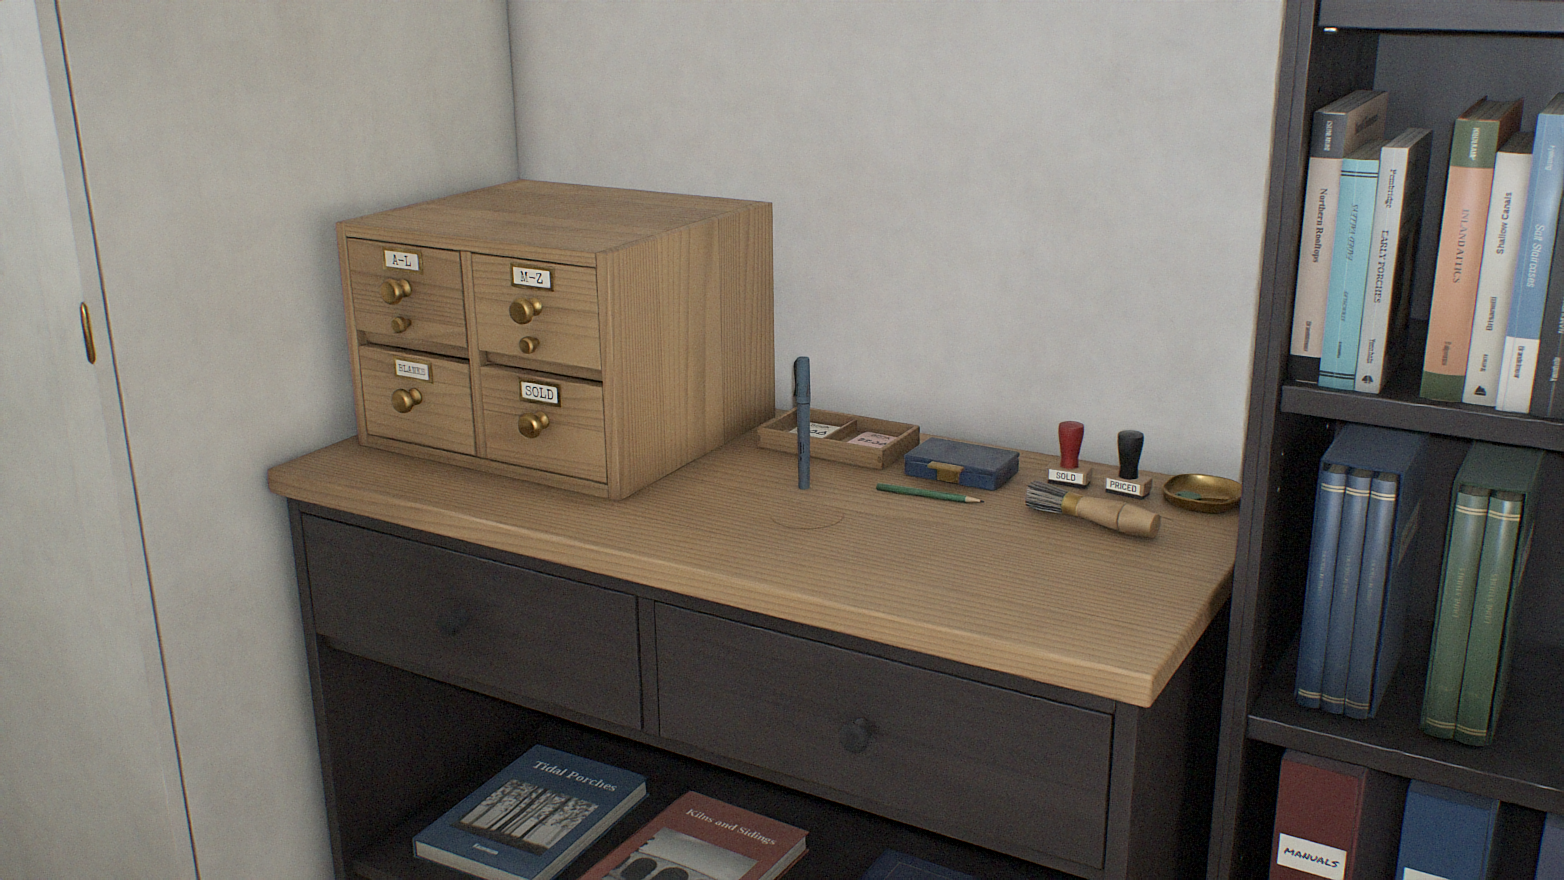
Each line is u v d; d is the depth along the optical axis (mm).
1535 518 1367
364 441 1652
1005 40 1519
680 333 1536
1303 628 1278
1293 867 1302
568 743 1991
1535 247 1073
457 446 1582
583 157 1828
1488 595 1181
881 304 1678
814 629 1298
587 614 1430
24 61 1335
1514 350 1099
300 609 1679
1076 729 1195
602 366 1451
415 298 1551
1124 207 1507
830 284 1704
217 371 1531
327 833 1770
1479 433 1119
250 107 1516
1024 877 1702
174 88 1436
